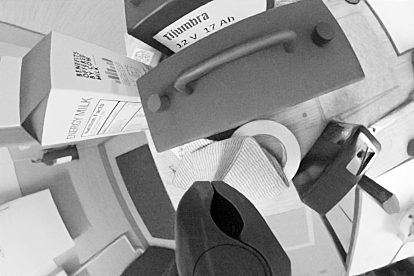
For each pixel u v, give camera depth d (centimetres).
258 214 9.0
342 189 12.5
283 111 22.3
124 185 168.7
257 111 9.0
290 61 8.0
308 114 21.0
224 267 5.1
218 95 9.7
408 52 11.6
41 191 71.6
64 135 9.8
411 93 12.3
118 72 13.0
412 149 12.3
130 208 171.5
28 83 5.5
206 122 10.2
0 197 40.8
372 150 10.8
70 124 9.5
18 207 47.4
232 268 5.0
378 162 16.5
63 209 92.3
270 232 7.4
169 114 11.1
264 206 24.5
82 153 140.7
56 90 6.1
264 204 24.4
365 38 14.7
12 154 50.8
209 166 21.9
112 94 10.8
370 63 15.2
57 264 57.0
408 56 11.8
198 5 12.2
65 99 7.2
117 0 21.6
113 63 13.0
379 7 12.2
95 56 10.8
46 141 8.2
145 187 153.8
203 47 9.8
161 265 121.0
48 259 48.6
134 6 11.9
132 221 167.4
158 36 15.0
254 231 7.5
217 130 10.0
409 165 14.6
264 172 21.3
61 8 14.8
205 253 5.8
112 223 139.3
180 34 16.2
